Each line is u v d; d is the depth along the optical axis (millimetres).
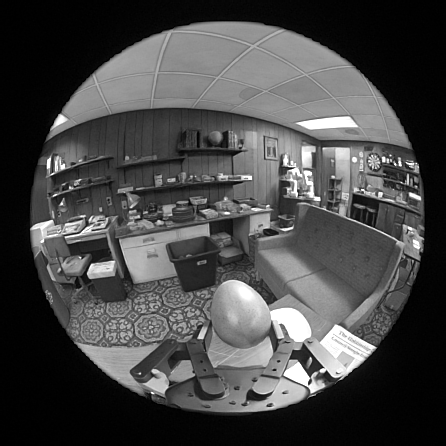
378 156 1986
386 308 706
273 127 2588
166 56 601
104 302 1109
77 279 1294
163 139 1824
